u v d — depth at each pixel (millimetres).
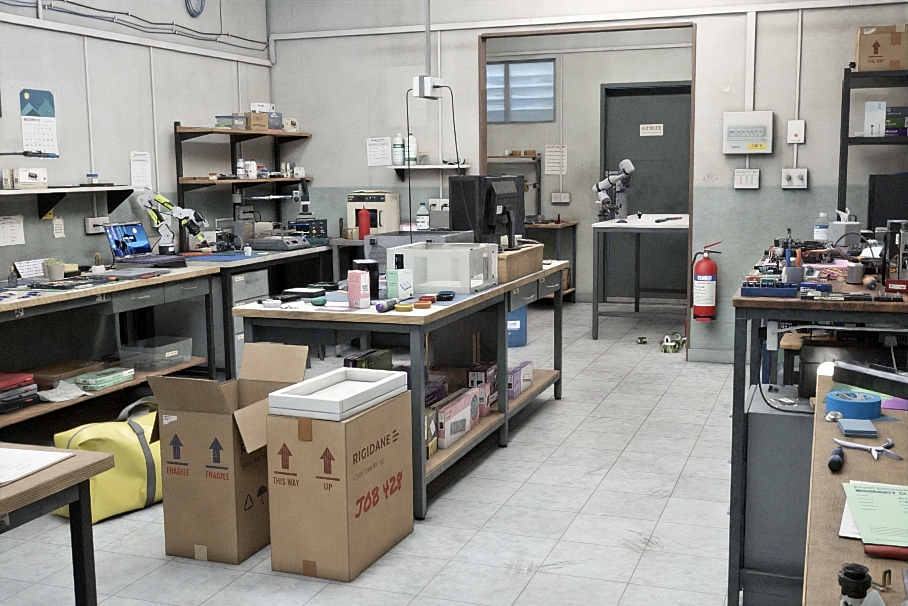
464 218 5477
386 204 7170
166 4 6448
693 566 3379
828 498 1706
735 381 2920
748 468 2989
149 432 4052
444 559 3464
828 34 6324
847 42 6294
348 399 3257
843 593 1269
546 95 9805
